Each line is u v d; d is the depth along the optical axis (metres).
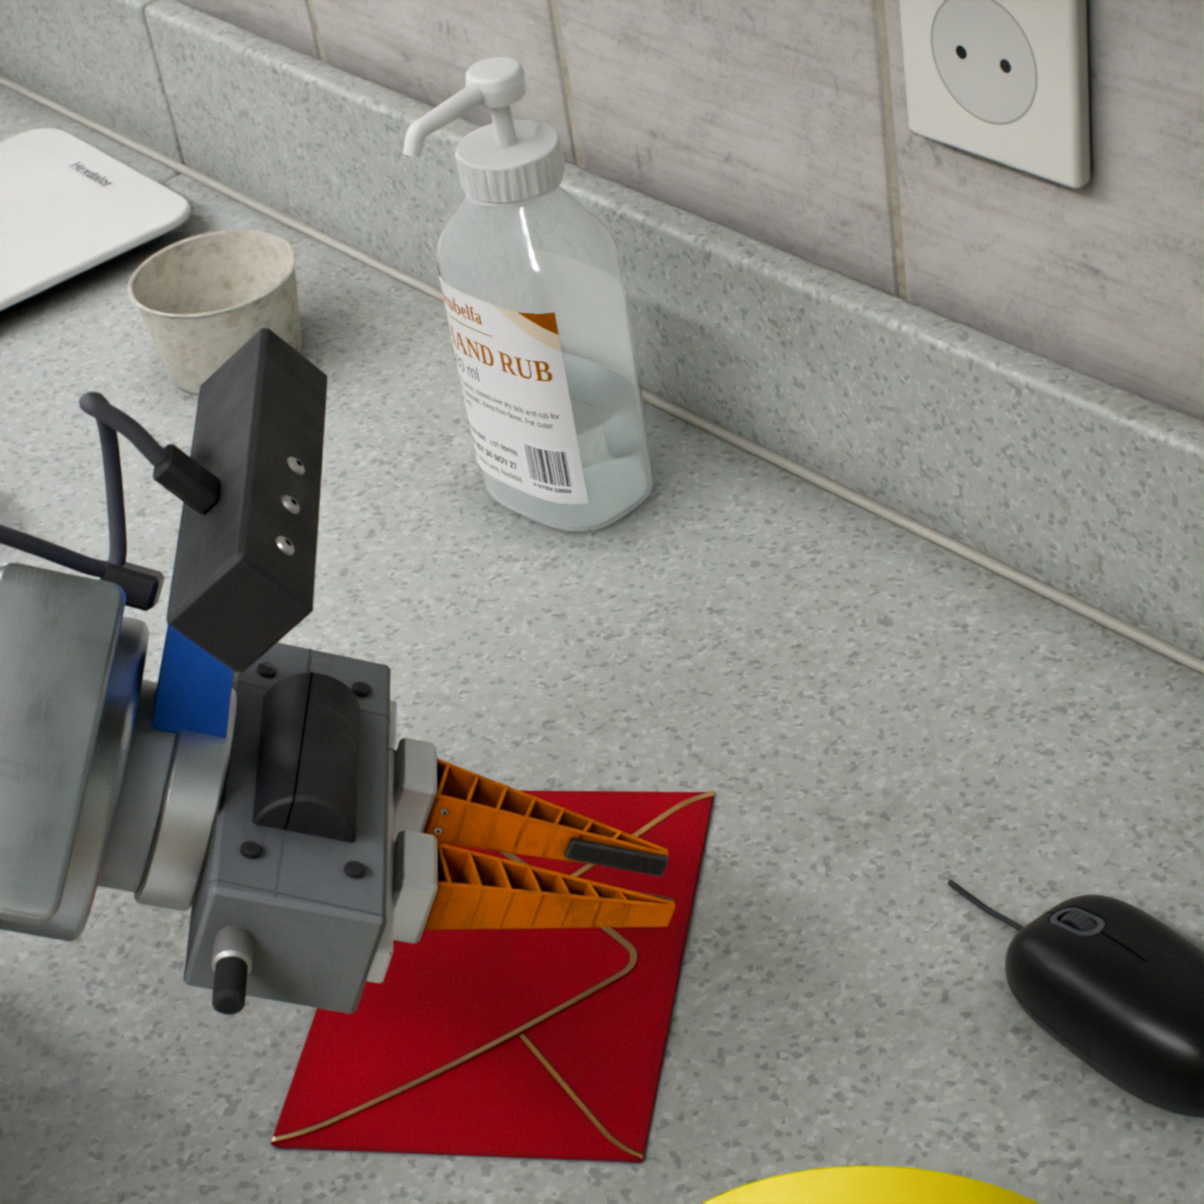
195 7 1.377
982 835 0.907
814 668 0.996
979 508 1.021
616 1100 0.829
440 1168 0.818
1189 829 0.895
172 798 0.725
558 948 0.888
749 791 0.943
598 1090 0.834
